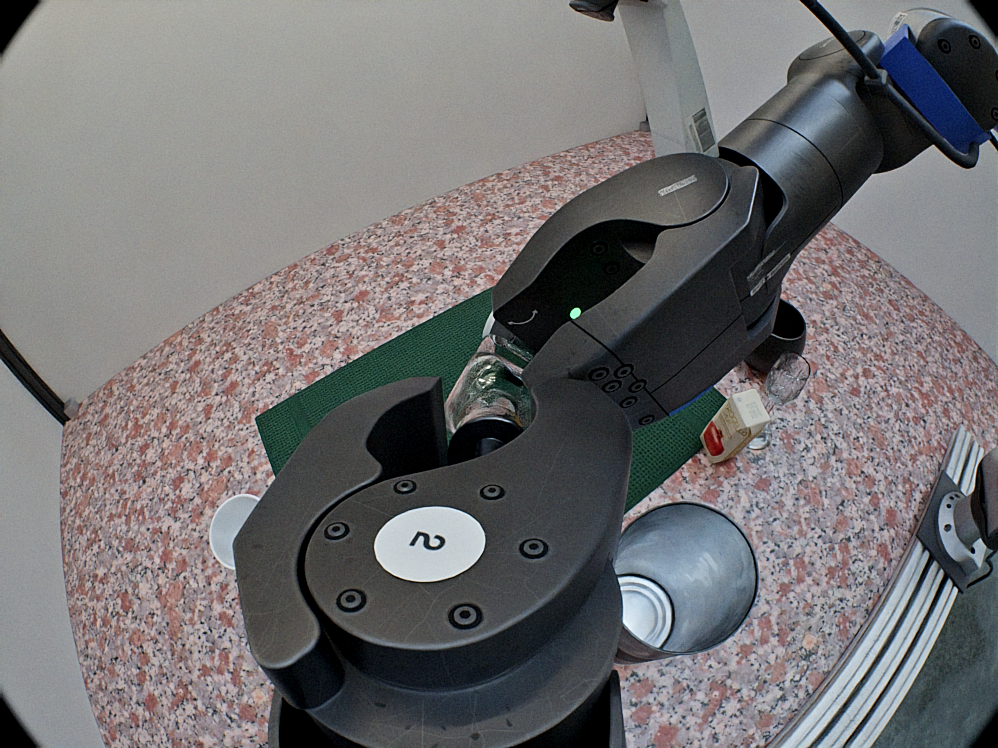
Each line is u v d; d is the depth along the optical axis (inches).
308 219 30.41
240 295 30.23
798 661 13.20
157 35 14.58
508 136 35.87
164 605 15.97
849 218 30.23
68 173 15.81
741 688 13.06
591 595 2.84
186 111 19.40
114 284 22.70
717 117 36.71
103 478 20.60
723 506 18.21
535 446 3.78
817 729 10.22
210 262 27.28
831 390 21.39
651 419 7.91
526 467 3.49
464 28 26.52
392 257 30.98
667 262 5.86
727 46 30.37
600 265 7.81
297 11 19.29
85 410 24.36
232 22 17.26
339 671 2.13
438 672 2.05
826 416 20.40
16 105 9.81
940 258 23.27
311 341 26.37
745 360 22.34
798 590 15.19
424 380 6.08
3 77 7.62
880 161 5.87
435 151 33.00
